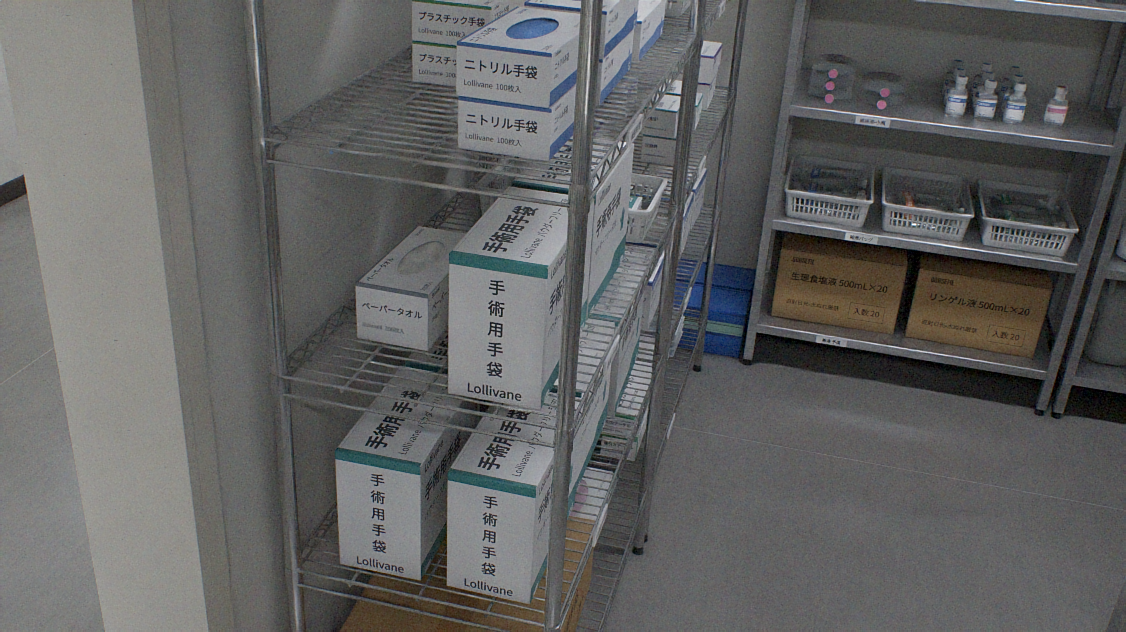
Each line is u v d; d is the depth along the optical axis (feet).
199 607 5.010
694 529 9.118
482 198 6.911
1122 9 9.371
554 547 5.202
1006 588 8.687
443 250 5.823
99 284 4.343
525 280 4.760
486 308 4.868
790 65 10.192
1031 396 11.409
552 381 5.195
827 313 11.426
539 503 5.376
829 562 8.843
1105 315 10.863
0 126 13.998
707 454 10.110
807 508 9.467
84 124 4.037
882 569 8.804
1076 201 11.560
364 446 5.477
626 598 8.327
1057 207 11.020
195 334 4.528
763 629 8.116
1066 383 10.856
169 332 4.361
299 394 5.670
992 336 11.092
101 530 4.951
